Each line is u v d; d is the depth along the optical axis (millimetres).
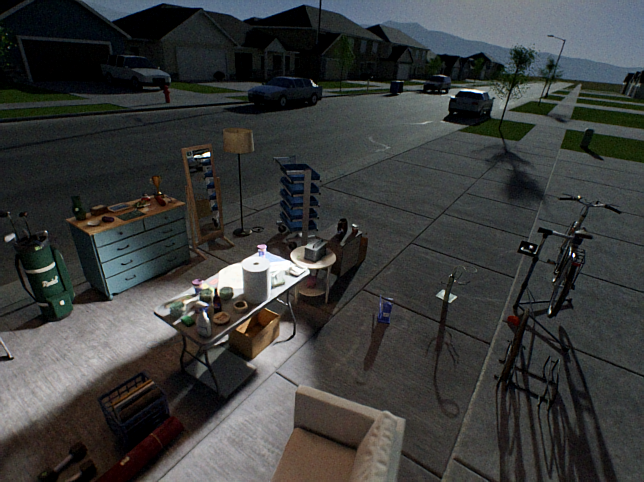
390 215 6471
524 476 2445
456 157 11065
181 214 4138
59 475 2234
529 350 3575
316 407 2099
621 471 2519
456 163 10368
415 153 11134
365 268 4761
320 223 5939
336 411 2056
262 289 2718
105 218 3528
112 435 2493
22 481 2186
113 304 3739
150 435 2387
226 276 3061
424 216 6567
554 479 2440
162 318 2558
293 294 4134
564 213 7254
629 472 2516
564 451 2629
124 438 2343
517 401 3007
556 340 3685
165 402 2528
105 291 3683
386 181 8295
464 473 2437
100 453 2376
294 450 2052
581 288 4704
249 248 5014
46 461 2302
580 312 4218
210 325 2386
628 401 3084
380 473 1613
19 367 2940
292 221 4829
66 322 3450
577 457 2594
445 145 12633
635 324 4083
